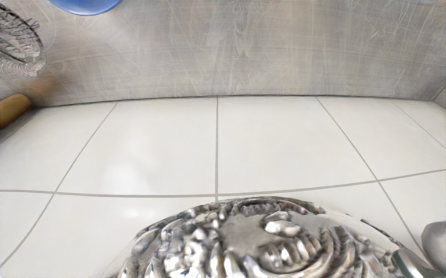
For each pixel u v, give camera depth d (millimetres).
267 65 206
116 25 159
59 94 208
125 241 99
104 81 203
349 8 158
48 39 155
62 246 91
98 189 126
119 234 102
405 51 190
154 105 219
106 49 175
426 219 105
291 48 191
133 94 222
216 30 174
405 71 213
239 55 195
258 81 221
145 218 112
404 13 157
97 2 116
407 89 236
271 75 216
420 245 92
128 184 131
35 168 137
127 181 134
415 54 193
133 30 165
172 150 160
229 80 218
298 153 159
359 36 180
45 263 83
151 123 191
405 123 199
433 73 214
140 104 221
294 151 161
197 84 219
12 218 101
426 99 252
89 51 174
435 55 193
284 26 173
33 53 158
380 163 149
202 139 172
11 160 142
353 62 204
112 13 150
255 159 154
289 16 166
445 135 182
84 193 122
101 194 123
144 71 200
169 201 122
